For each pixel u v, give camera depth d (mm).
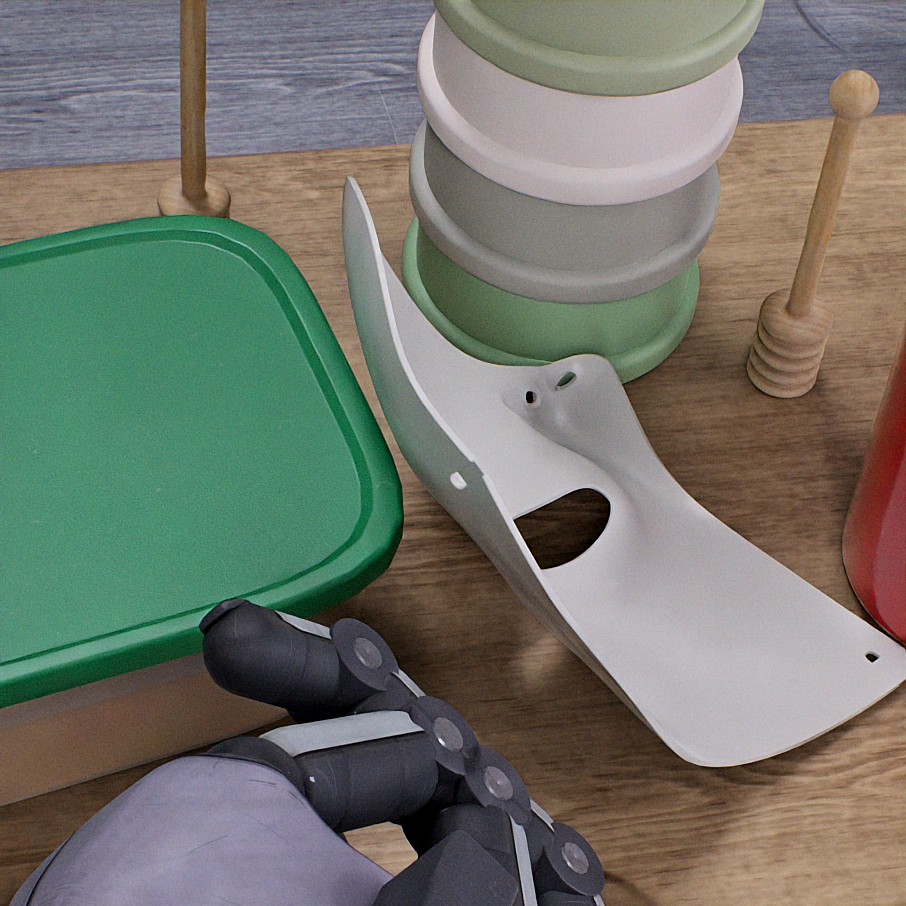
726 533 621
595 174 585
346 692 419
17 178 681
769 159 717
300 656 410
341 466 553
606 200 590
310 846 367
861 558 608
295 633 411
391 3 1859
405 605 605
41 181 681
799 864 572
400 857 562
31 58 1782
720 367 665
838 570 626
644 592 605
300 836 367
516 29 557
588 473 605
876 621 612
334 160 698
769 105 1833
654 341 653
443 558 615
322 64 1810
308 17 1840
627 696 522
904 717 600
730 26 567
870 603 611
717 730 580
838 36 1890
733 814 578
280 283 583
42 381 559
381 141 1767
